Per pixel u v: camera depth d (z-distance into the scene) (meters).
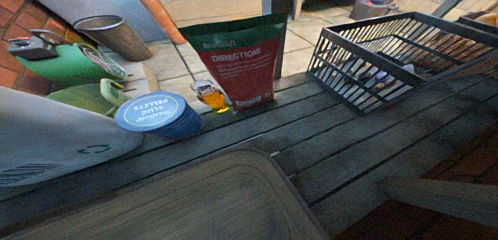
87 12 0.813
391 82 0.253
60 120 0.178
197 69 0.897
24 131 0.155
